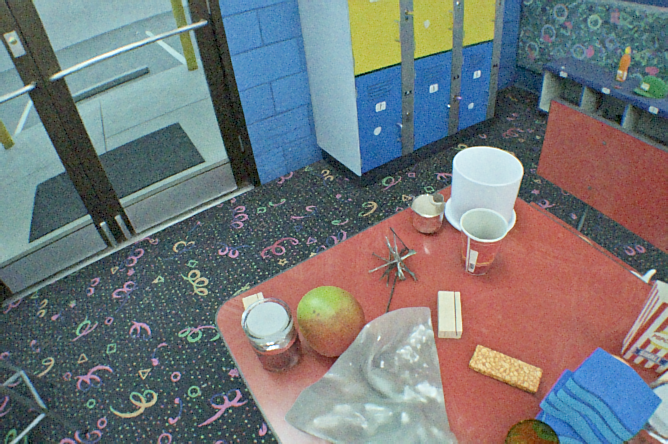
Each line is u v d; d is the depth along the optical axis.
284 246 1.939
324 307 0.568
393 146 2.150
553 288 0.686
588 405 0.390
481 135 2.574
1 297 1.774
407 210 0.909
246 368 0.637
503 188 0.730
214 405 1.322
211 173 2.182
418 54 1.895
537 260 0.745
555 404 0.441
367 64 1.768
